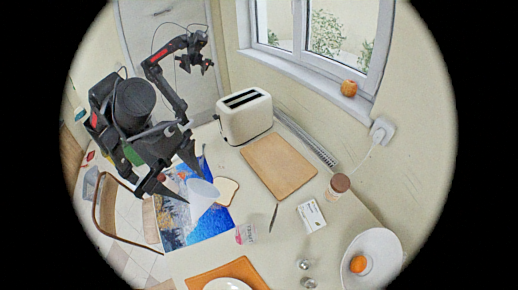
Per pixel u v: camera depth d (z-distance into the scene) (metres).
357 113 0.499
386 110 0.397
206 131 0.821
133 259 0.708
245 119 0.651
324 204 0.492
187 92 1.676
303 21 0.668
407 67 0.269
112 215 0.453
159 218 0.450
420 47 0.199
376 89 0.478
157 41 1.141
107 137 0.290
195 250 0.382
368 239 0.329
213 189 0.286
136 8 0.784
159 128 0.134
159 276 0.664
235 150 0.712
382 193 0.488
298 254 0.371
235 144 0.709
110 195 0.510
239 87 1.642
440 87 0.185
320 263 0.335
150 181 0.191
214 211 0.493
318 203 0.499
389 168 0.439
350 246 0.316
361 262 0.261
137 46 1.042
